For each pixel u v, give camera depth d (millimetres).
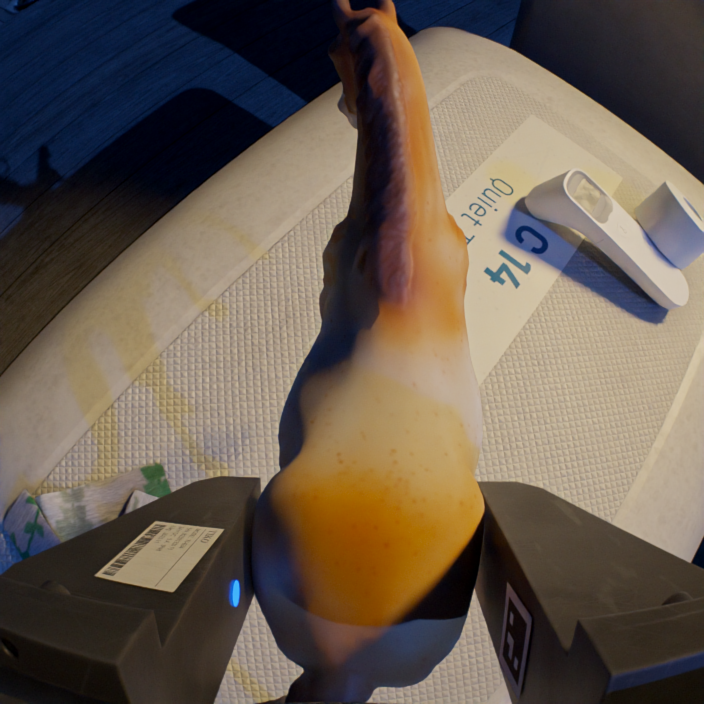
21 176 1100
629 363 372
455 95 456
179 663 65
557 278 391
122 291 361
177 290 358
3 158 1117
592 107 488
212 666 81
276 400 334
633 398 361
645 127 674
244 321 351
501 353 362
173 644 64
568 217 377
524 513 109
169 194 1114
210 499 115
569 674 57
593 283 394
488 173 422
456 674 280
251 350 344
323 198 396
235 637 98
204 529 98
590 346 373
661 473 345
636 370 370
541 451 339
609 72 643
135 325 346
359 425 115
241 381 336
